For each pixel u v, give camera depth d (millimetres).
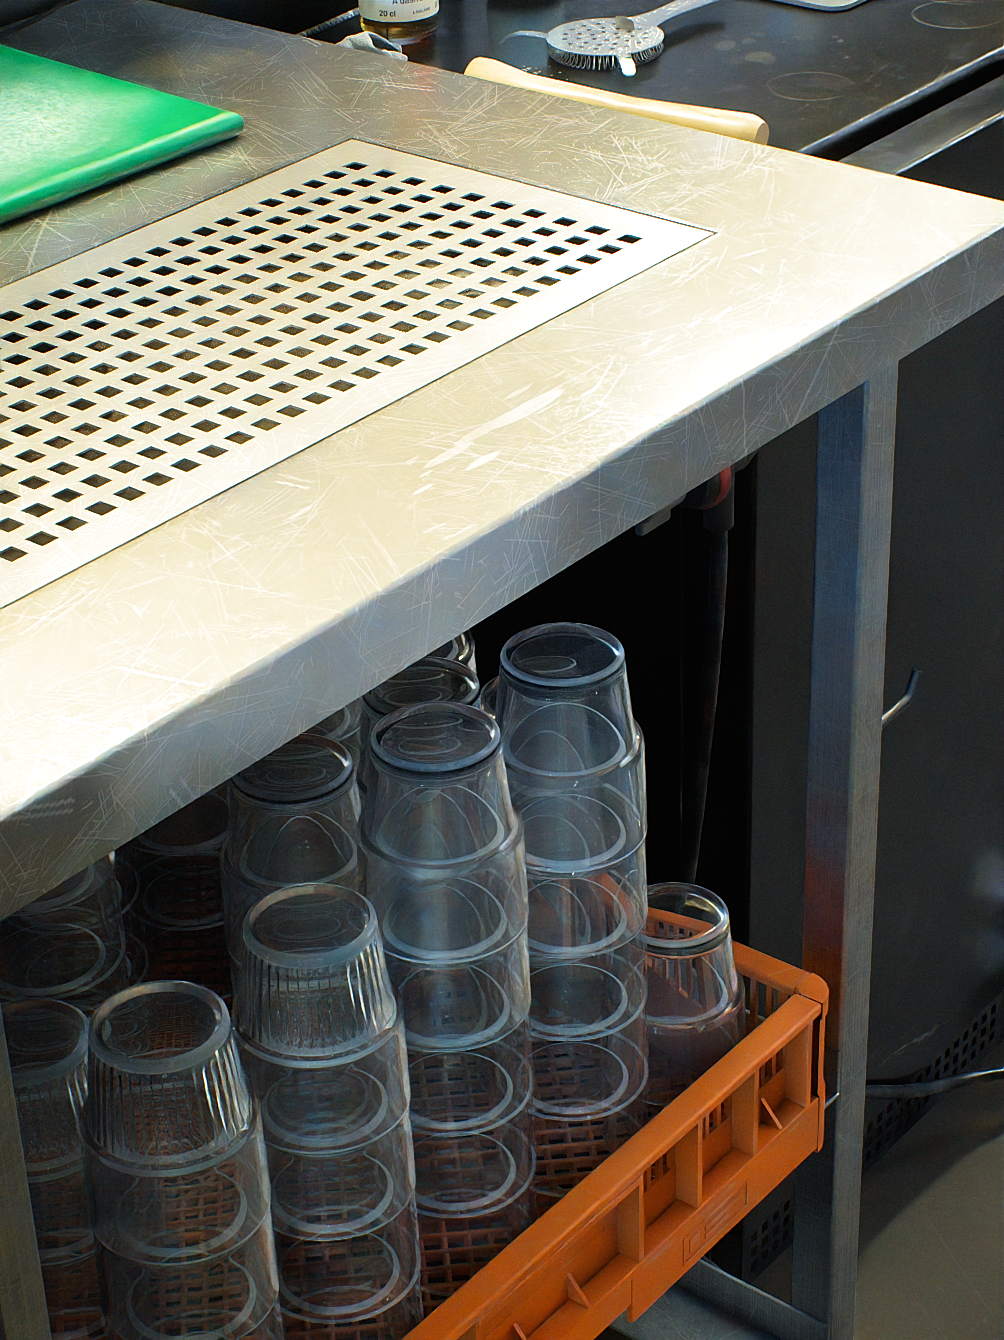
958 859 2037
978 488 1878
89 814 987
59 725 1003
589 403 1225
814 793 1516
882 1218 2114
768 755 1760
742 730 1736
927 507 1827
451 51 1850
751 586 1681
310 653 1058
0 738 996
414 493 1154
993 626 1962
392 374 1259
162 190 1471
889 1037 2037
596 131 1529
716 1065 1461
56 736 996
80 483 1173
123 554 1115
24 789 966
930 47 1826
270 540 1122
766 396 1264
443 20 1909
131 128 1512
